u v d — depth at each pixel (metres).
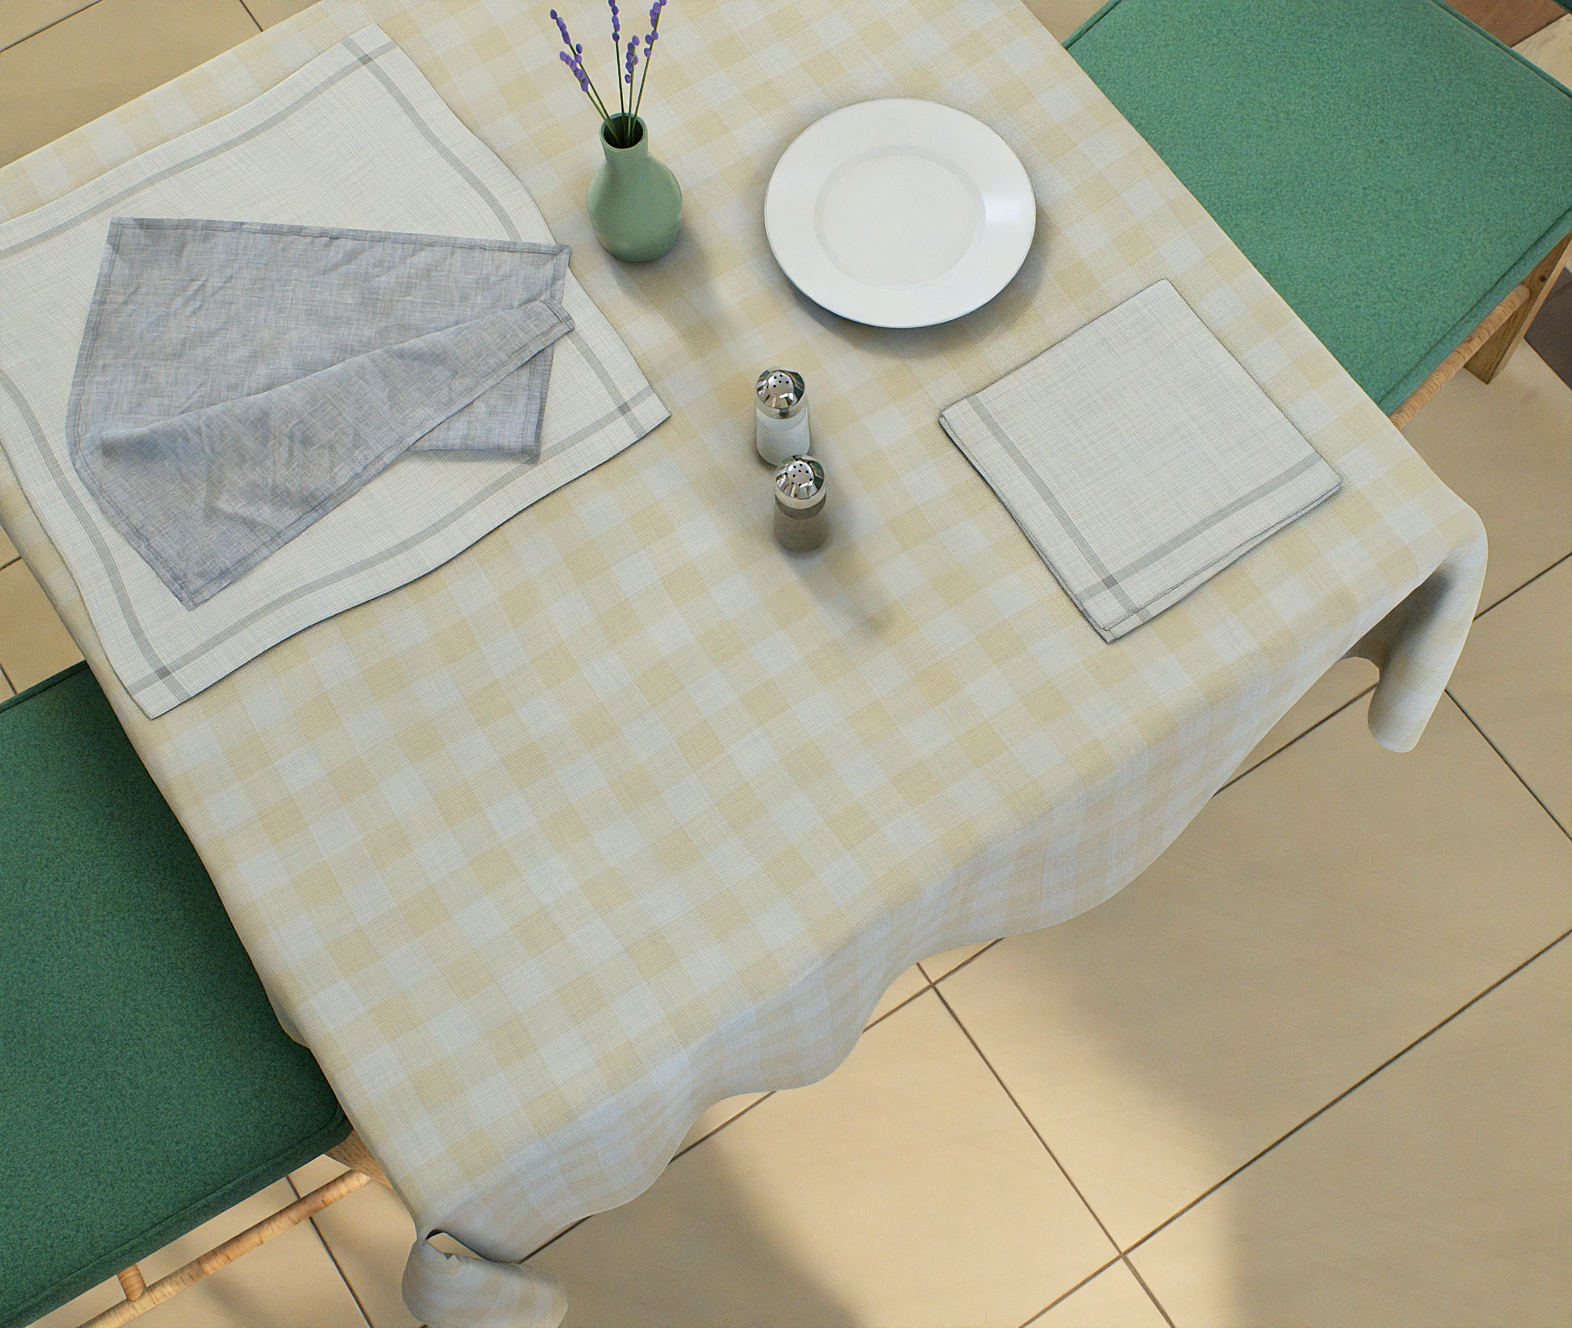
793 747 1.289
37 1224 1.451
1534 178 1.747
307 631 1.324
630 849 1.266
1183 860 2.032
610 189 1.357
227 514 1.351
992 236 1.410
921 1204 1.914
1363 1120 1.936
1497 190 1.741
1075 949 2.001
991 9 1.495
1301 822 2.044
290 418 1.363
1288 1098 1.944
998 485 1.350
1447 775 2.060
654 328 1.402
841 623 1.320
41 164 1.458
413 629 1.323
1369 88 1.781
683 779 1.283
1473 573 1.368
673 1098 1.298
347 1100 1.215
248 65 1.487
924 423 1.372
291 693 1.308
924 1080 1.957
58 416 1.382
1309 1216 1.904
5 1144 1.473
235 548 1.343
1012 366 1.387
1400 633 1.462
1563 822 2.039
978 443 1.362
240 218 1.438
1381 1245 1.894
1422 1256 1.889
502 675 1.310
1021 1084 1.953
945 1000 1.985
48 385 1.391
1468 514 1.342
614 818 1.274
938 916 1.343
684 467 1.363
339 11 1.504
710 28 1.494
